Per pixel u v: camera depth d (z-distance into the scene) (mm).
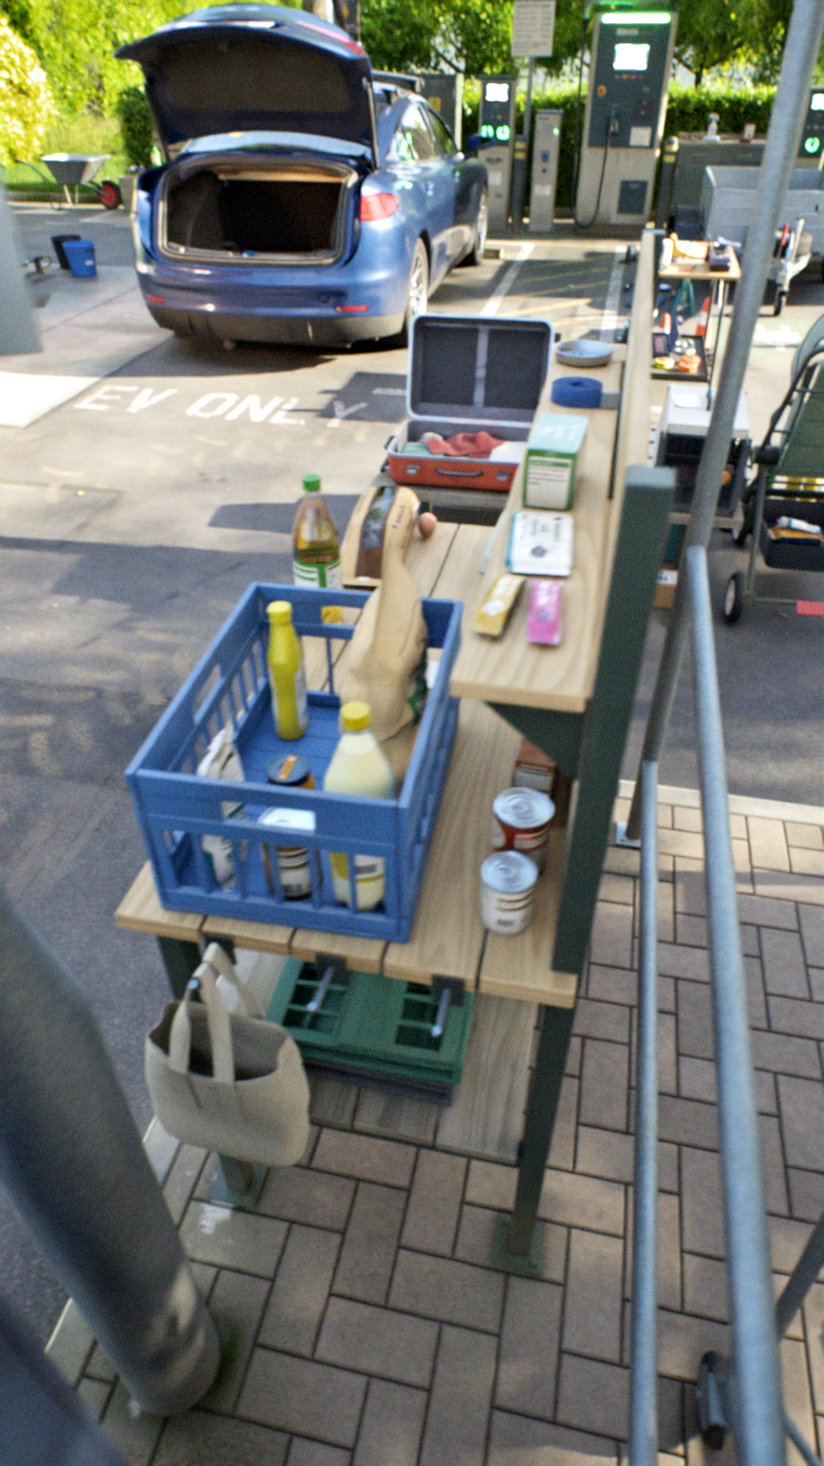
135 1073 1859
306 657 1622
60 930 2157
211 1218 1631
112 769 2632
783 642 3176
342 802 974
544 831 1135
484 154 9548
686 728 2782
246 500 4160
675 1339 1479
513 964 1083
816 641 3181
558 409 1433
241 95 5321
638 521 709
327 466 4489
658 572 733
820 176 7989
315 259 5294
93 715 2842
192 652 3132
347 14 9535
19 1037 794
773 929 2157
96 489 4264
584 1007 1984
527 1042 1513
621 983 2034
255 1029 1248
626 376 1296
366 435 4837
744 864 2326
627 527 714
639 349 988
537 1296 1529
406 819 973
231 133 5541
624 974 2053
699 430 2800
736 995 980
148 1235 1089
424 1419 1398
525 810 1141
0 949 760
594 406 1432
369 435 4837
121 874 2301
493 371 3306
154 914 1147
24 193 11721
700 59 18618
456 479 3087
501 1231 1606
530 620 878
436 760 1243
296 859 1094
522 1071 1471
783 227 6344
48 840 2399
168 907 1148
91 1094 893
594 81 8934
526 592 961
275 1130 1235
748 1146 846
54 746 2718
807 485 3433
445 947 1104
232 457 4587
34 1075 817
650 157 9221
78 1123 890
